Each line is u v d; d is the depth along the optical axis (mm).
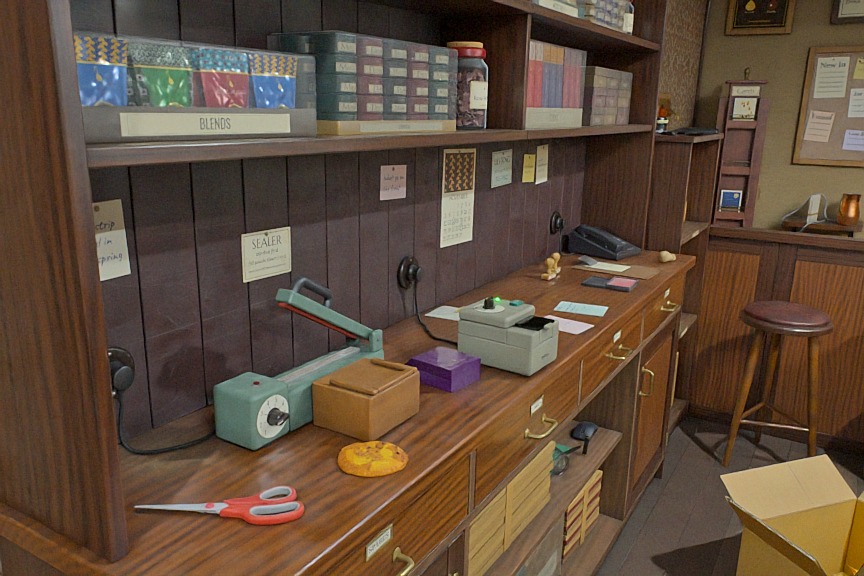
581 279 2132
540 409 1429
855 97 3761
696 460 2884
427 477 995
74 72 658
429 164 1681
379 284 1575
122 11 951
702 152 2972
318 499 914
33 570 887
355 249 1479
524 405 1280
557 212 2422
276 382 1060
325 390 1093
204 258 1135
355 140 1049
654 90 2437
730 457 2915
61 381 756
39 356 769
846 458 2931
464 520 1188
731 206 3809
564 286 2043
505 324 1341
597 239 2493
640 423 2268
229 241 1175
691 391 3264
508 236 2133
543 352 1367
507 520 1577
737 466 2843
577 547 2115
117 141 765
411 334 1584
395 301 1643
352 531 851
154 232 1046
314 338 1406
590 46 2263
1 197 741
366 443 1043
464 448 1087
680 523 2441
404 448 1055
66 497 803
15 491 868
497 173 1999
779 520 2018
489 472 1250
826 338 2917
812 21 3805
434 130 1326
